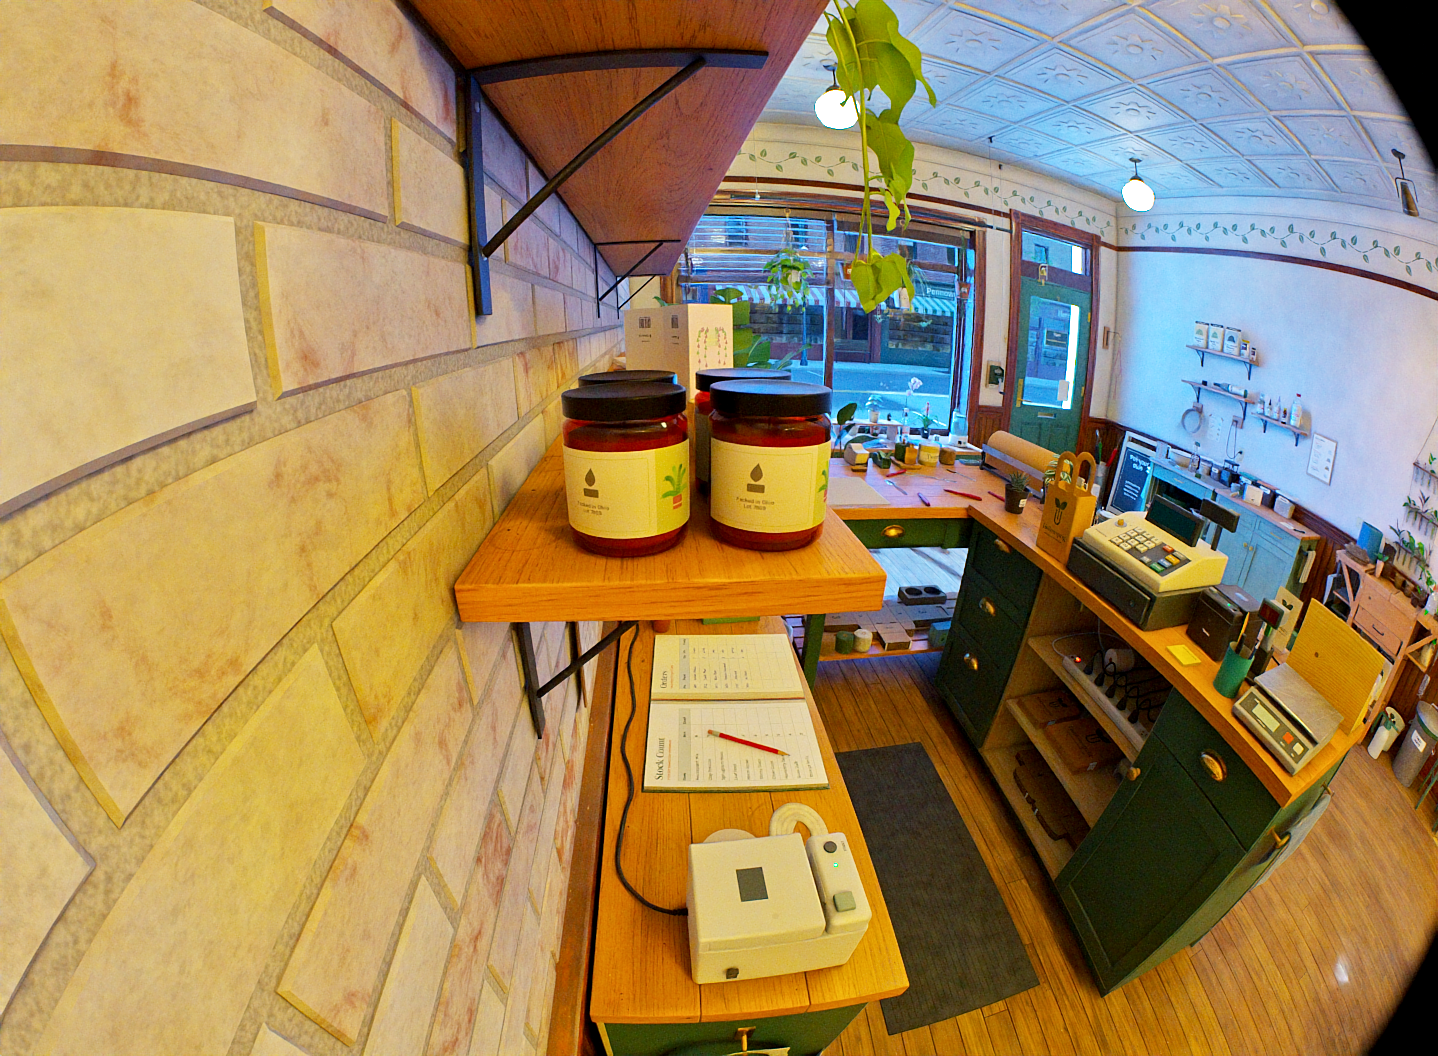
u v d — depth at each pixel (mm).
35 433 58
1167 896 643
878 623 2269
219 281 106
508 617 289
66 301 60
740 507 294
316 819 146
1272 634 598
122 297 75
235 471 122
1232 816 523
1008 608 1524
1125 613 970
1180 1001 586
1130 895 769
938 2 1221
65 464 66
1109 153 2047
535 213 504
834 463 2299
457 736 282
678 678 978
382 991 161
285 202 130
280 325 137
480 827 307
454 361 301
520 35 218
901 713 2057
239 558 124
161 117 68
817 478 285
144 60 54
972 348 3804
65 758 62
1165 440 3113
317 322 157
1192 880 583
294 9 97
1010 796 1433
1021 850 1326
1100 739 1238
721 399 282
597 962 501
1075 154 2310
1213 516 848
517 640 431
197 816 96
